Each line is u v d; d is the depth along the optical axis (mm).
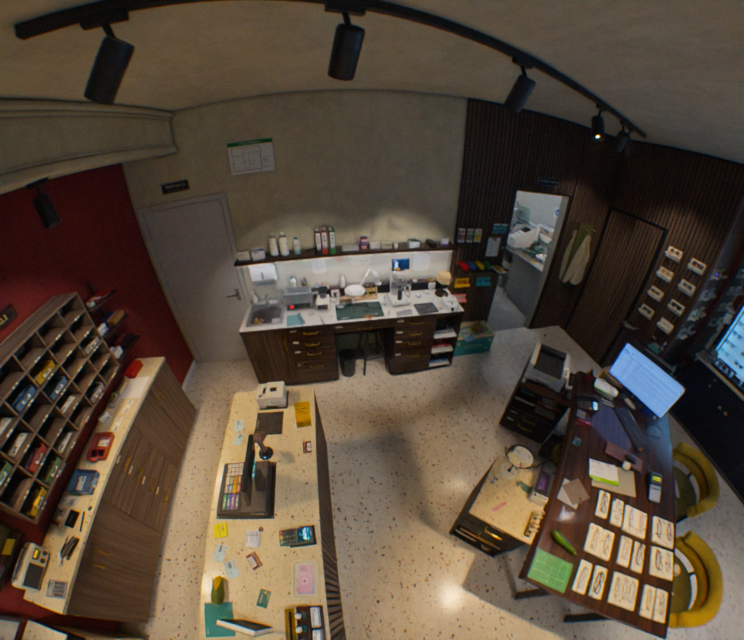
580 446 1616
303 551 1070
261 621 775
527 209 4552
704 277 1700
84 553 838
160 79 970
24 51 279
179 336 3052
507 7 523
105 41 329
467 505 1693
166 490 1812
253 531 1113
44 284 1180
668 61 467
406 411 2863
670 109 874
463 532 1616
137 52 610
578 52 696
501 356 3533
